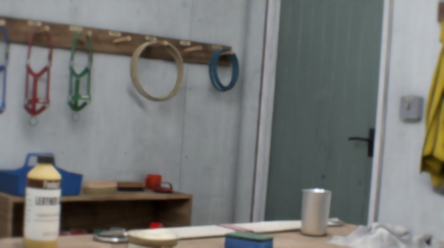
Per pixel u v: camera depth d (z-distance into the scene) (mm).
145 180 4095
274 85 4508
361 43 4029
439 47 3584
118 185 3918
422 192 3626
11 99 3659
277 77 4499
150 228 4014
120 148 4094
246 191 4576
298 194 4331
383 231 1833
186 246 1665
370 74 3973
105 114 4019
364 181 3975
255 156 4541
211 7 4442
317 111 4248
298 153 4345
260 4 4549
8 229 3343
